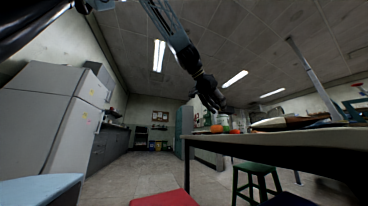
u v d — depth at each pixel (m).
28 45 0.733
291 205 0.266
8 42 0.153
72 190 0.128
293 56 2.210
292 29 1.581
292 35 1.693
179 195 0.380
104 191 0.929
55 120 0.687
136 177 1.380
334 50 1.910
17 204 0.085
